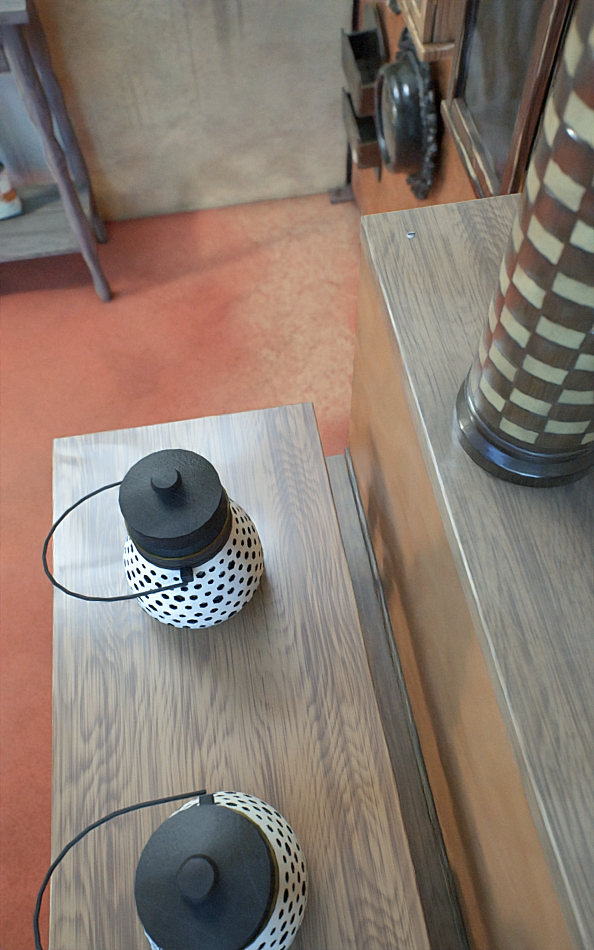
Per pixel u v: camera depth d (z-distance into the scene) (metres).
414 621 0.634
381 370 0.604
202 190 2.207
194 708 0.564
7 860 1.405
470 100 0.977
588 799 0.373
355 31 1.910
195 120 2.018
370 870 0.510
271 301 2.078
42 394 1.936
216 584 0.526
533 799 0.381
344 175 2.244
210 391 1.929
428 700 0.629
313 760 0.544
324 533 0.632
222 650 0.585
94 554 0.627
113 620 0.599
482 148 0.910
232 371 1.960
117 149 2.054
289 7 1.815
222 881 0.366
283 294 2.090
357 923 0.496
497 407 0.423
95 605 0.605
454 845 0.620
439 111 1.353
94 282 2.030
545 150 0.307
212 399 1.916
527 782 0.386
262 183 2.220
